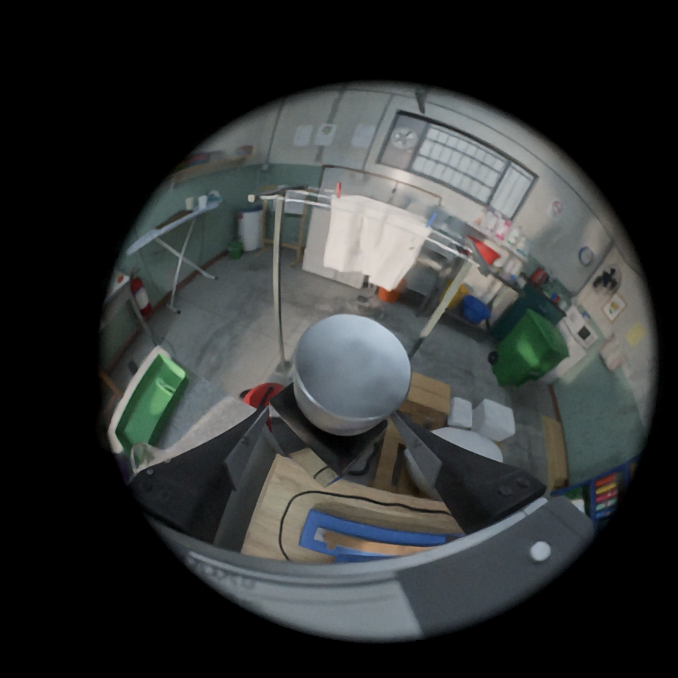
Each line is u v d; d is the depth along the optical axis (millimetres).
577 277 1599
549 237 1455
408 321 2113
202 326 1328
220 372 1191
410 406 1256
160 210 665
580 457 1389
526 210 1362
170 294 1330
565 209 1108
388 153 1381
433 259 1819
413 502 415
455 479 56
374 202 628
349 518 357
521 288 1712
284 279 1961
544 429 1829
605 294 1474
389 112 915
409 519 386
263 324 1549
